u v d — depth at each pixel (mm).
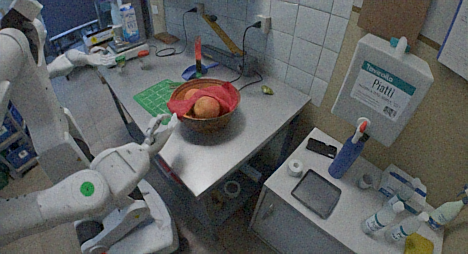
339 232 562
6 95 164
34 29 305
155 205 1052
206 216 770
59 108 442
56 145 390
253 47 1016
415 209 548
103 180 303
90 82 2665
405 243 478
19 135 1161
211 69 1045
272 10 809
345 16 591
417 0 356
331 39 684
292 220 727
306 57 816
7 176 1220
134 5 2253
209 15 1016
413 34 423
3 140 1049
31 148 1355
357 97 484
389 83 393
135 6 2273
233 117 759
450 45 333
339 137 885
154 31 1805
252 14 900
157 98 838
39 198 222
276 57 941
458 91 370
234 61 985
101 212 327
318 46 745
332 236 557
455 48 323
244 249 1131
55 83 2720
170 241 842
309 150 844
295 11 732
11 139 1095
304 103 841
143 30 2585
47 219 217
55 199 237
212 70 1037
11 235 160
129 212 754
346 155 635
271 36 895
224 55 1059
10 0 2305
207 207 676
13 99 269
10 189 1151
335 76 755
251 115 770
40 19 3288
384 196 647
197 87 780
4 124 1022
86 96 2373
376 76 413
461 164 421
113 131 1886
